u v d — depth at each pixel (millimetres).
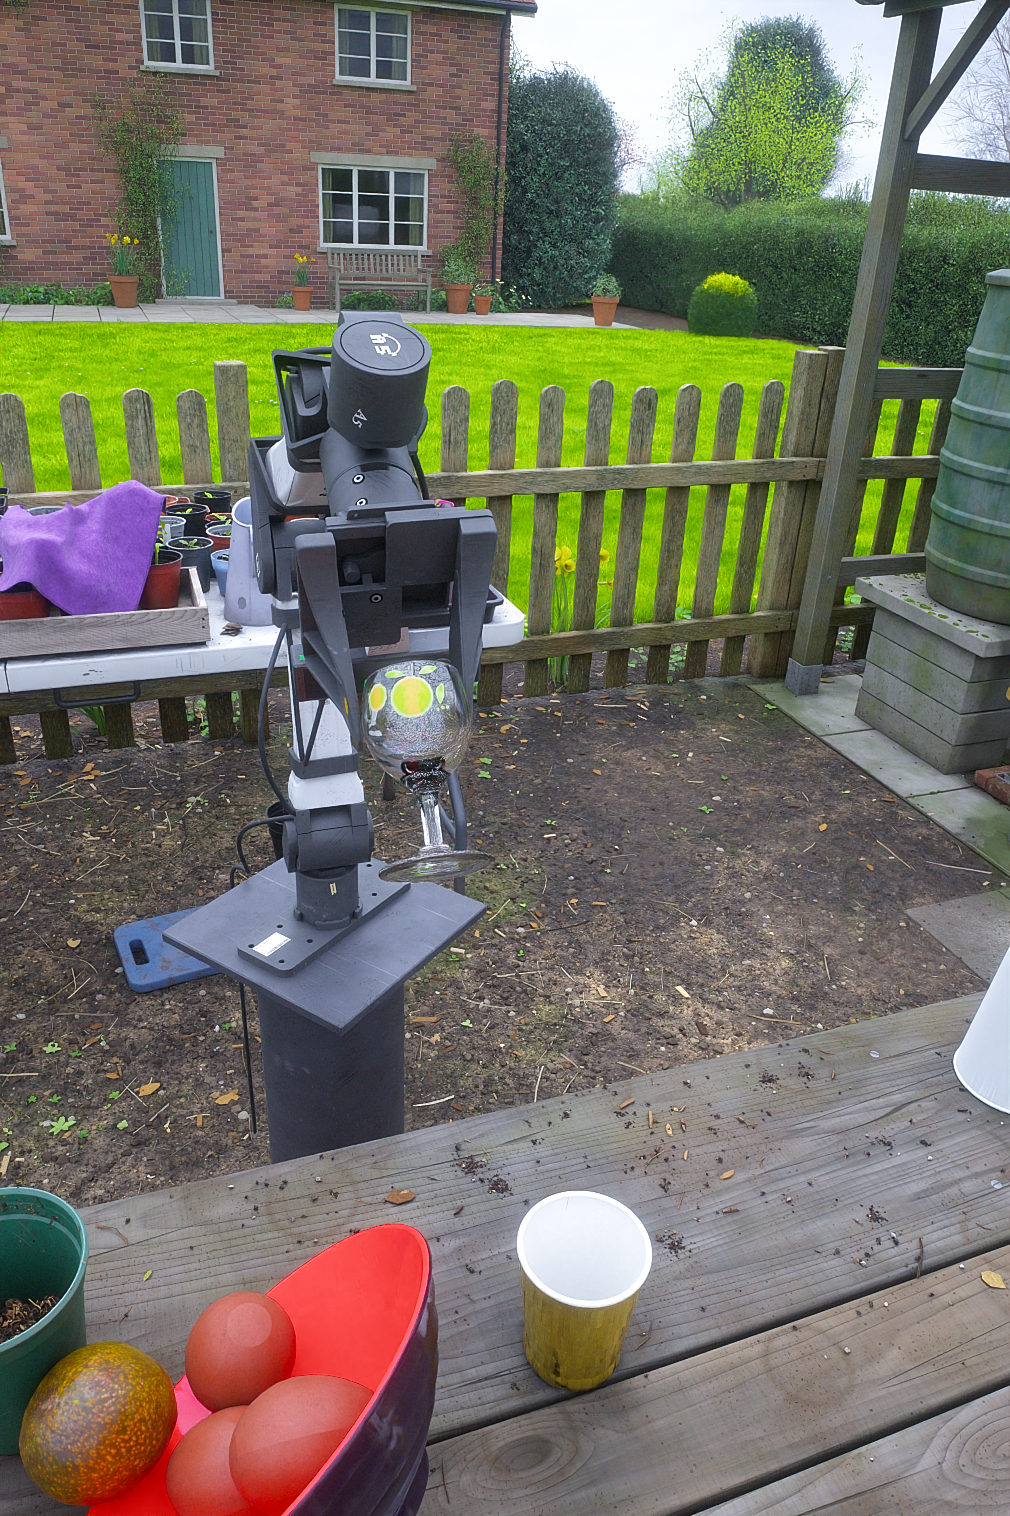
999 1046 820
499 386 2930
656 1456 584
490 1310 661
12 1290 611
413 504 589
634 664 3651
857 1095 841
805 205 25239
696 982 2219
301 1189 738
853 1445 599
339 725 971
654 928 2383
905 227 13497
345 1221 716
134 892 2413
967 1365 638
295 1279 618
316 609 586
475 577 600
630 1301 580
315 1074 1085
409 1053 1995
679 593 4486
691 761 3134
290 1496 461
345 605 624
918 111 2777
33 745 3033
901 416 3464
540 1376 619
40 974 2148
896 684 3258
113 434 7095
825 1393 620
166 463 6219
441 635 707
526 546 5088
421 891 1138
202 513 2209
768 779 3053
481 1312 660
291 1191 736
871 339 3086
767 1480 580
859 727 3388
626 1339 647
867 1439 602
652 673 3566
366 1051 1087
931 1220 735
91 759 2984
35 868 2488
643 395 3102
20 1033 1994
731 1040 2067
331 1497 418
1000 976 822
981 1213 741
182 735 3040
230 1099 1869
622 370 11108
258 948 1022
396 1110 1172
